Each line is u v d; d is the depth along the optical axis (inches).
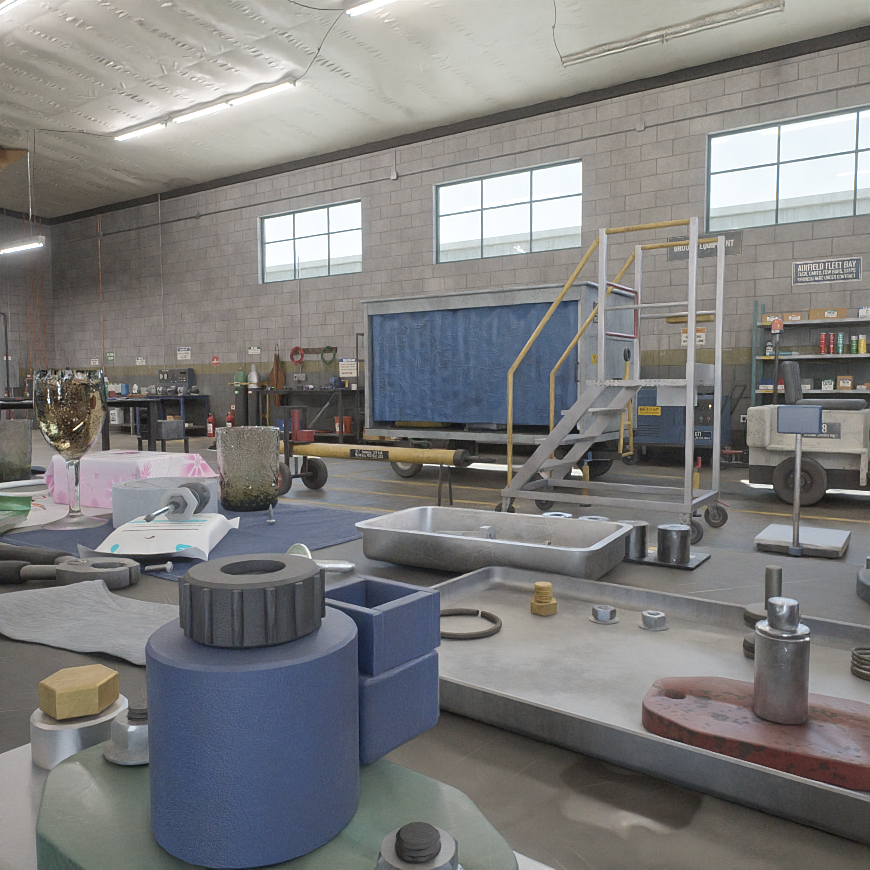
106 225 624.75
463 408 288.75
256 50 351.09
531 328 269.94
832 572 23.76
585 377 258.19
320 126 438.79
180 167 518.51
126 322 617.49
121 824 5.90
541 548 21.16
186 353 576.86
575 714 12.04
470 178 430.48
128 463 35.42
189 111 419.67
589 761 11.90
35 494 40.43
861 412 224.65
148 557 25.19
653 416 341.40
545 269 405.11
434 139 439.38
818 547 162.65
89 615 19.07
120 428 631.43
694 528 176.84
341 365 490.03
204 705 5.23
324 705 5.52
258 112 422.37
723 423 334.80
